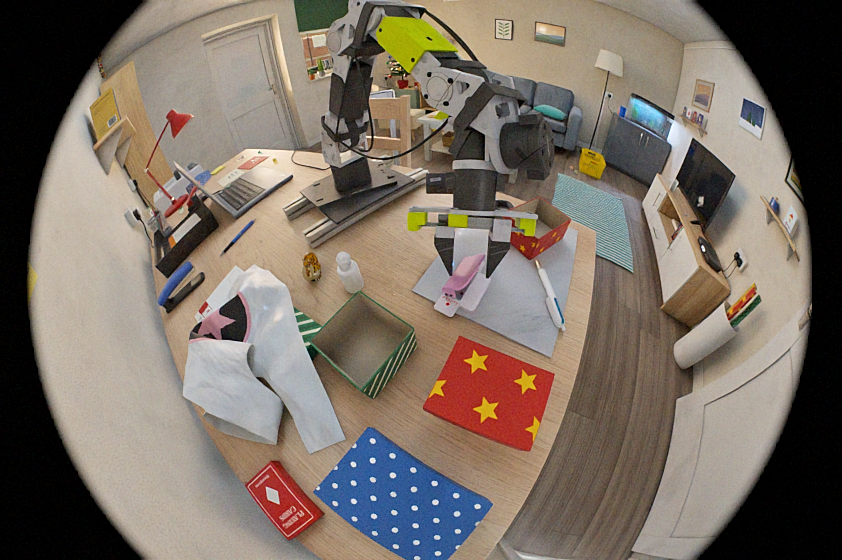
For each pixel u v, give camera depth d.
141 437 0.093
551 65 2.011
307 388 0.263
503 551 0.351
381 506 0.157
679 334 0.925
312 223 0.490
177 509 0.061
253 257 0.439
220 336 0.268
